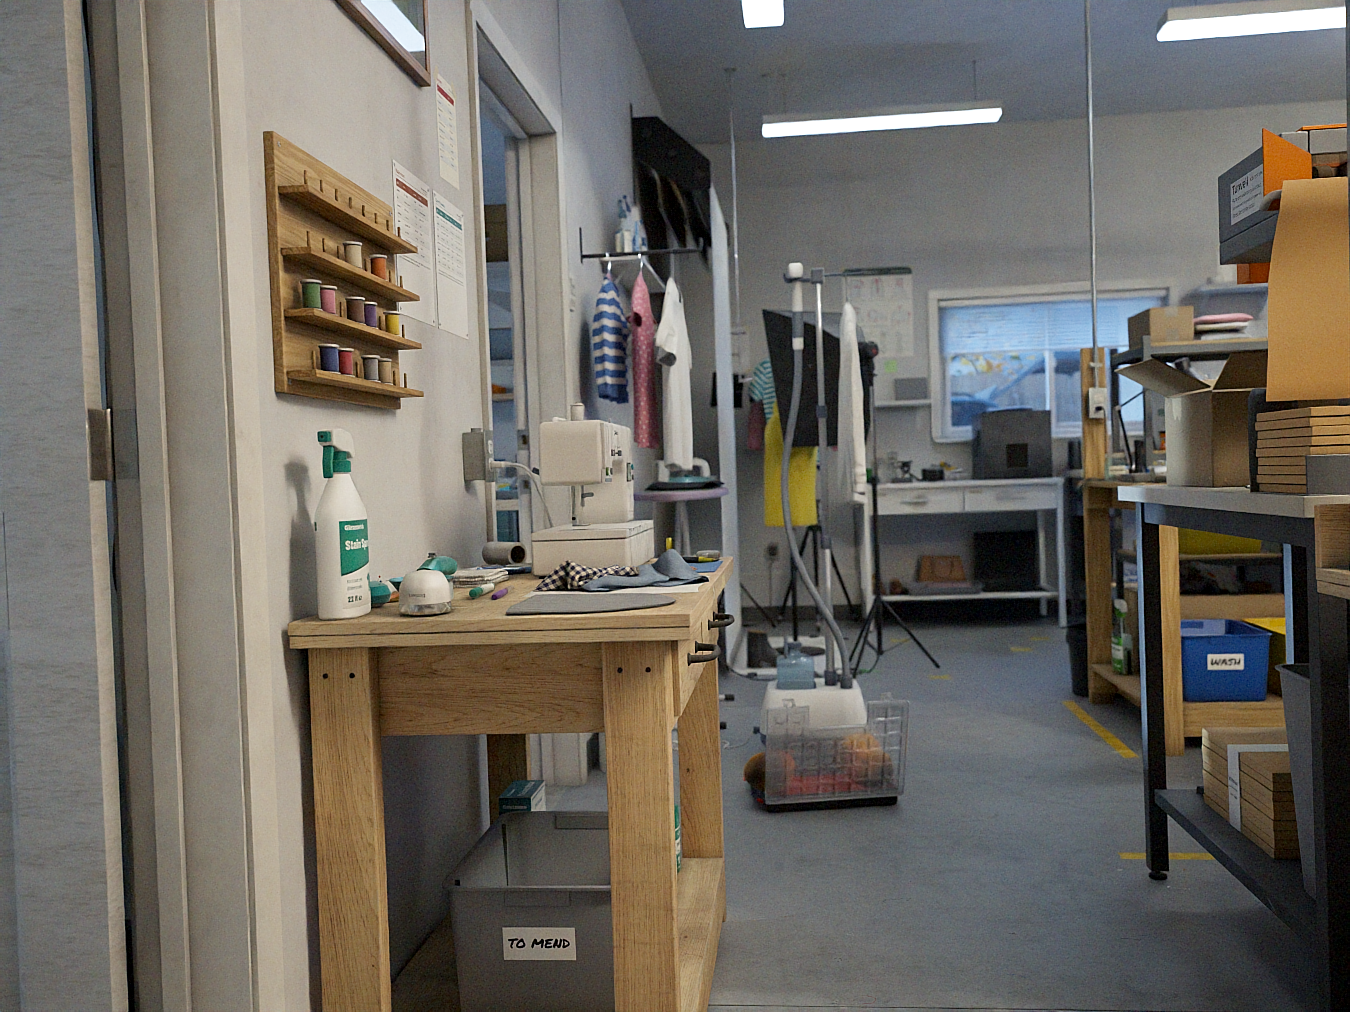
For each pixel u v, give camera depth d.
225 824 1.522
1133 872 2.774
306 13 1.807
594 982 1.775
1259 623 4.208
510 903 1.774
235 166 1.528
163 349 1.513
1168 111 7.218
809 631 7.052
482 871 1.979
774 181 7.486
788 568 7.543
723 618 2.354
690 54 5.919
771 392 7.109
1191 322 4.812
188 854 1.528
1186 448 2.536
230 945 1.525
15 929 1.518
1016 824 3.167
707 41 5.750
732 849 3.040
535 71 3.436
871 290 7.441
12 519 1.494
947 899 2.641
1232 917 2.488
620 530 2.176
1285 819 2.186
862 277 7.445
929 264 7.401
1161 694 2.705
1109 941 2.384
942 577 7.256
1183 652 3.878
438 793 2.315
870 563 6.901
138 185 1.499
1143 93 6.841
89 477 1.484
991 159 7.345
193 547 1.516
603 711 1.678
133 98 1.496
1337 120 7.134
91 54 1.517
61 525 1.488
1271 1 4.252
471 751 2.550
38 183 1.479
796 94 6.610
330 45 1.898
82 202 1.490
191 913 1.530
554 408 3.695
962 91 6.670
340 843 1.683
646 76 6.149
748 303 7.523
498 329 3.923
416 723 1.706
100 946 1.498
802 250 7.479
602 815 2.145
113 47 1.509
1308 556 1.816
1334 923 1.797
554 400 3.694
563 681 1.683
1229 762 2.394
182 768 1.526
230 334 1.509
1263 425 1.943
